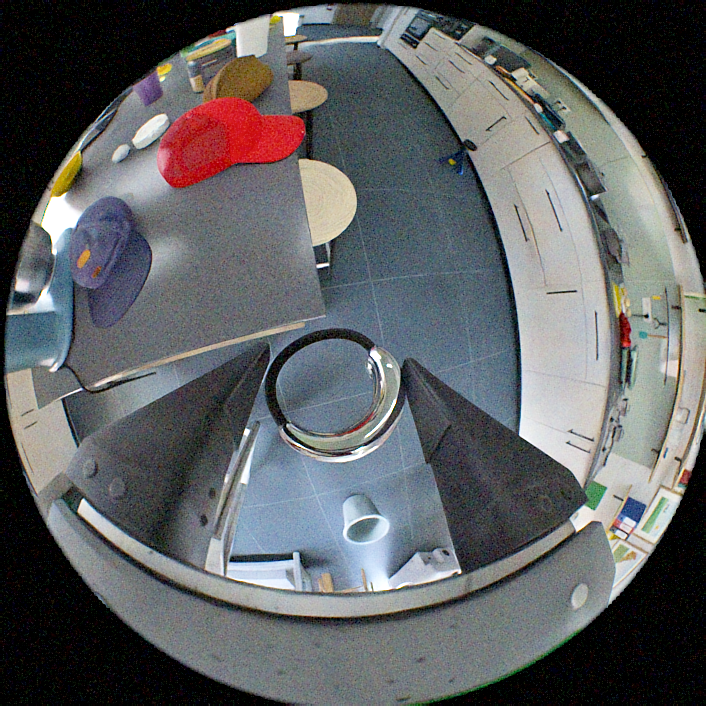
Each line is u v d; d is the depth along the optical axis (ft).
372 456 4.552
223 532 1.345
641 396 2.270
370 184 3.937
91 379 0.750
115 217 0.547
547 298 3.715
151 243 0.806
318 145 3.559
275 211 0.966
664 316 1.359
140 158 0.613
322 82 3.134
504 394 5.271
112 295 0.717
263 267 0.991
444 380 4.745
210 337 0.965
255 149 0.795
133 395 3.232
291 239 1.005
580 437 3.160
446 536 5.552
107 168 0.480
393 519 4.918
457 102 3.059
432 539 5.413
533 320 4.267
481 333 4.870
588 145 1.407
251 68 0.439
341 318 4.119
